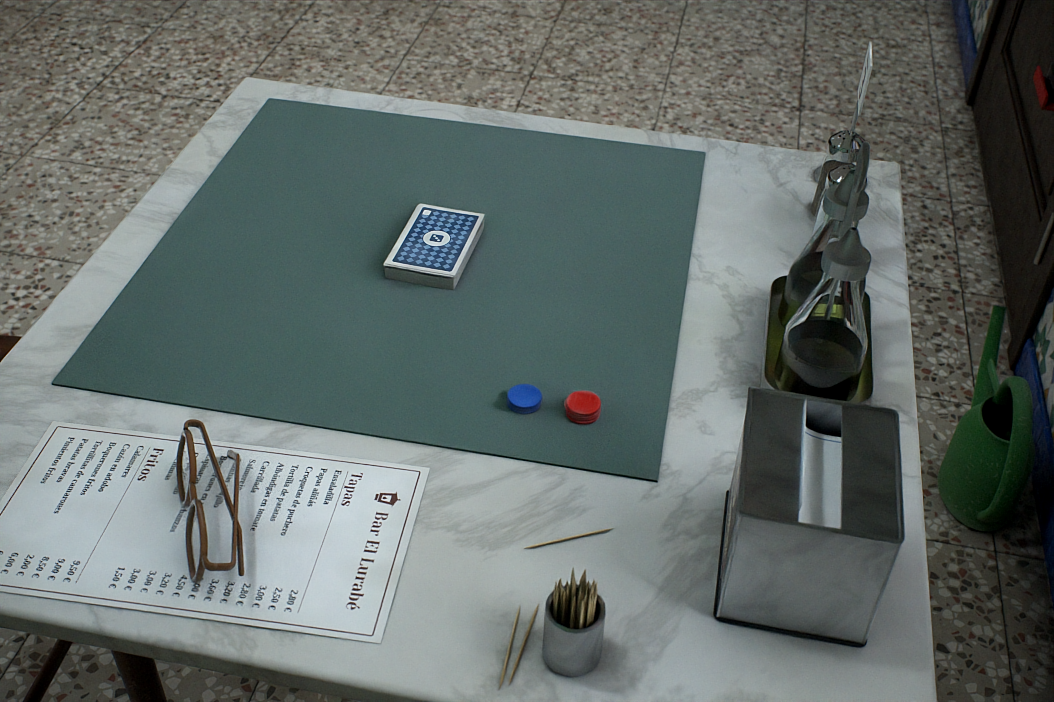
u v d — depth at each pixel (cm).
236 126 117.3
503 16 311.5
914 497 81.3
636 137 118.2
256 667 69.6
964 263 230.8
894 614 73.5
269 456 82.2
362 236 103.0
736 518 67.8
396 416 85.6
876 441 71.1
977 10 293.6
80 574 73.8
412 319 94.3
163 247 100.8
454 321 94.3
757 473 68.8
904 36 309.8
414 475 81.3
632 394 88.2
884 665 70.6
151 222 104.0
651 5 319.8
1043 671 158.1
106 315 93.5
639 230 105.1
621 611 73.0
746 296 98.4
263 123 117.6
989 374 184.5
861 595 68.5
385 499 79.4
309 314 94.4
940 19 318.8
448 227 101.8
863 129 270.7
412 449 83.3
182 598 72.6
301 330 92.8
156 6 309.4
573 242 103.3
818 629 71.3
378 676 68.9
